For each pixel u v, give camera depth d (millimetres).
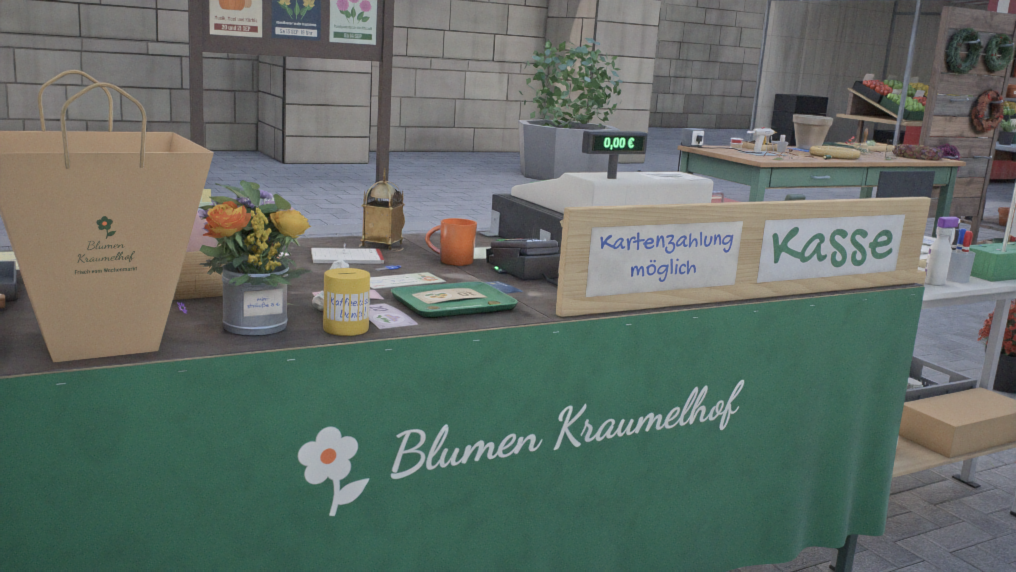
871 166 5667
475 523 1694
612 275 1726
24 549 1312
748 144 5943
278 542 1510
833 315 2025
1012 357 4090
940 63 6323
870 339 2104
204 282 1653
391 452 1571
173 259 1333
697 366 1865
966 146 6690
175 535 1420
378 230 2124
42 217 1217
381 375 1524
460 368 1594
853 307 2049
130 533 1380
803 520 2143
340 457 1524
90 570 1371
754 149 5663
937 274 2509
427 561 1663
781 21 12823
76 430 1311
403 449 1579
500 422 1665
